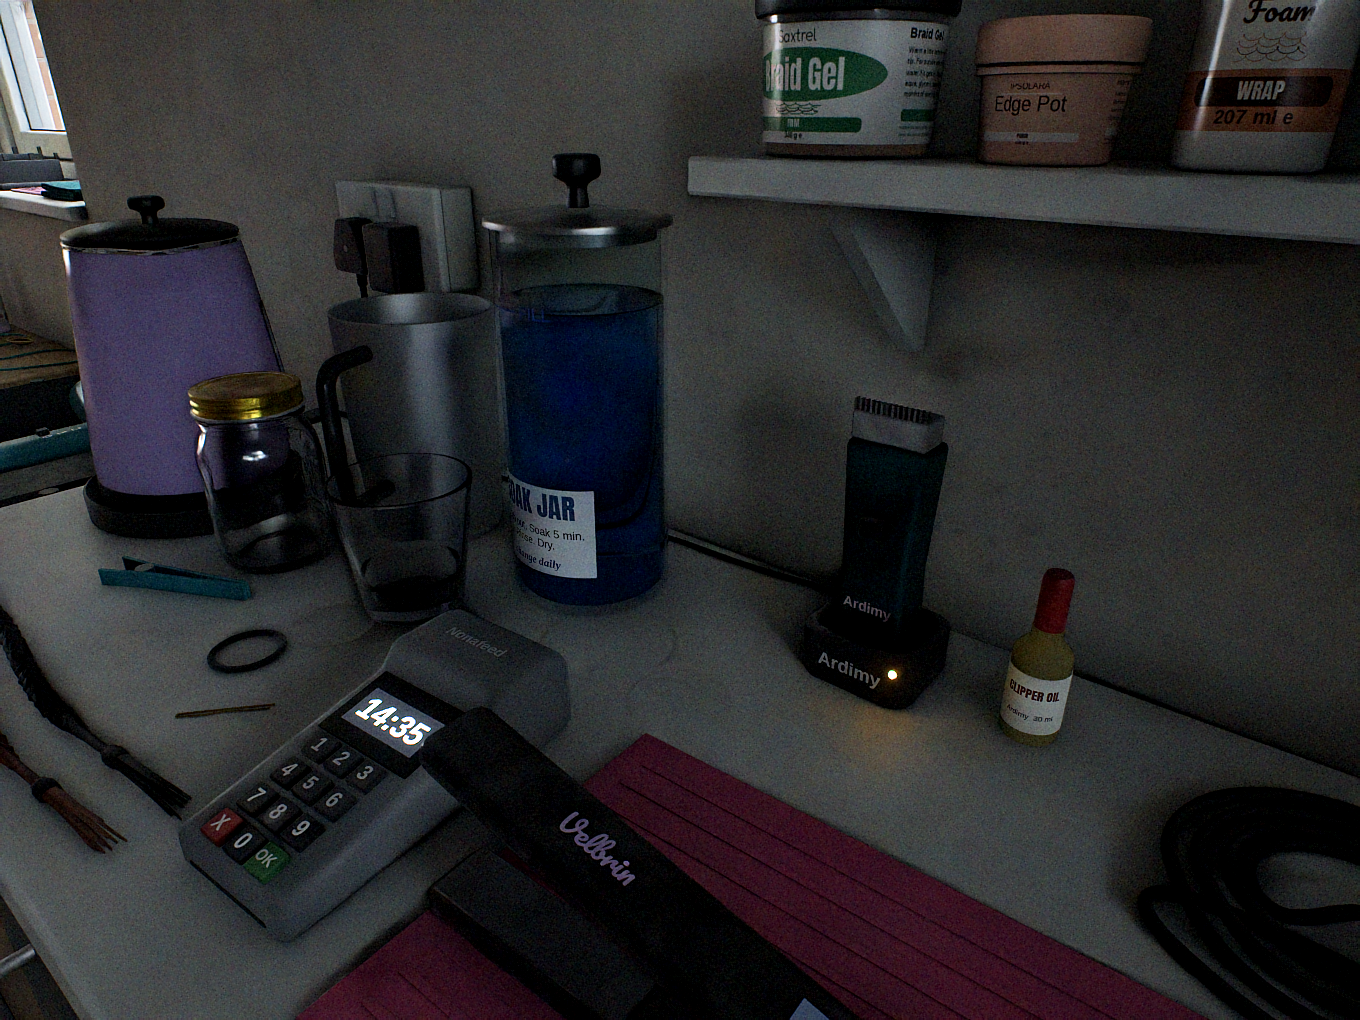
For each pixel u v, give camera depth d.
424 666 0.433
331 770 0.387
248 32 0.872
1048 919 0.357
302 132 0.868
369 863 0.365
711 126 0.570
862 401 0.447
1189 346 0.437
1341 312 0.394
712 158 0.428
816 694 0.494
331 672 0.511
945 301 0.508
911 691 0.474
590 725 0.468
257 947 0.343
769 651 0.533
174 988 0.326
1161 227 0.316
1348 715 0.444
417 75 0.734
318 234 0.909
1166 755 0.448
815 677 0.509
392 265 0.723
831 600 0.521
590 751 0.449
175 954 0.340
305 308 0.974
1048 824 0.404
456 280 0.748
